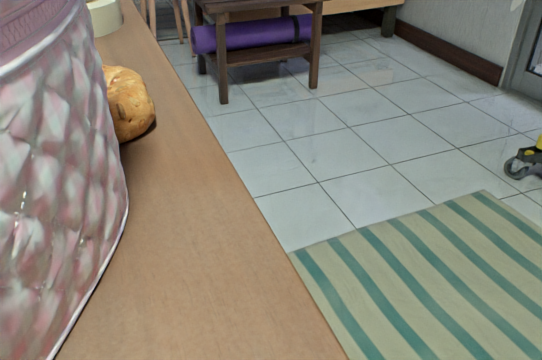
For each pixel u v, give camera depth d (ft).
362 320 3.930
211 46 7.183
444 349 3.740
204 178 0.991
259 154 6.028
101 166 0.746
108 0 1.702
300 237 4.756
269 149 6.132
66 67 0.636
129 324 0.692
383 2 9.157
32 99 0.556
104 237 0.770
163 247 0.820
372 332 3.839
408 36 9.404
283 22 7.534
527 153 5.454
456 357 3.689
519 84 7.475
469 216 5.039
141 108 1.093
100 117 0.752
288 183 5.517
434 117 6.893
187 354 0.652
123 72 1.176
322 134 6.470
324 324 0.695
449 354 3.707
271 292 0.741
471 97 7.423
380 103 7.259
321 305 4.037
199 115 1.220
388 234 4.779
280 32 7.515
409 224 4.911
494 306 4.098
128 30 1.732
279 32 7.508
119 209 0.832
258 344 0.665
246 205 0.918
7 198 0.530
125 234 0.847
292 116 6.890
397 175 5.683
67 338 0.675
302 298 0.732
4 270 0.540
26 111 0.546
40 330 0.611
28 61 0.559
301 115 6.919
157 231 0.854
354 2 8.914
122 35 1.687
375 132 6.528
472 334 3.862
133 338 0.673
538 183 5.586
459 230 4.861
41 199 0.580
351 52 9.006
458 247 4.666
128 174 0.998
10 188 0.531
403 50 9.083
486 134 6.497
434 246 4.665
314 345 0.666
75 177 0.664
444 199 5.312
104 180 0.766
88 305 0.720
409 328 3.883
